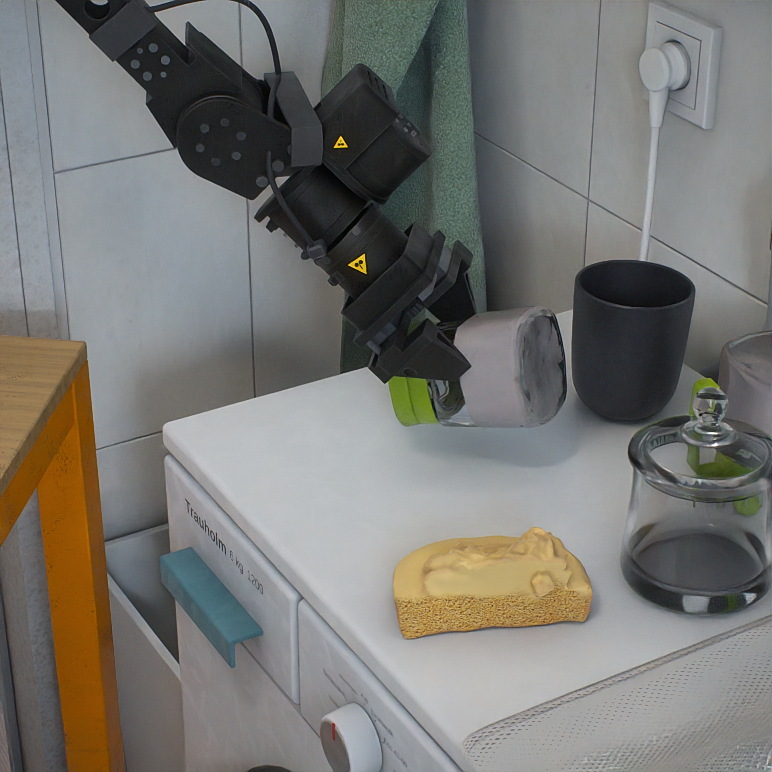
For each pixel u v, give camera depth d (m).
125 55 1.159
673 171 1.477
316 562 1.196
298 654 1.231
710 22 1.390
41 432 1.353
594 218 1.593
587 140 1.572
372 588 1.171
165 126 1.185
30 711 1.934
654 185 1.466
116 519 1.849
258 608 1.265
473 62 1.703
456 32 1.599
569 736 1.044
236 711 1.373
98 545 1.518
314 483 1.281
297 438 1.335
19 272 1.666
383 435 1.339
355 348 1.801
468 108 1.630
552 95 1.602
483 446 1.325
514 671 1.096
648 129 1.492
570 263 1.644
